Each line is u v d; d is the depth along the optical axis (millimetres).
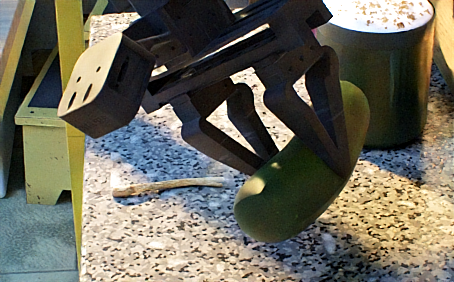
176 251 778
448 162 867
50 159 2414
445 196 828
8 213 2449
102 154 884
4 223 2418
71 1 1518
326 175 724
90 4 2894
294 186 706
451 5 926
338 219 807
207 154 761
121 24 1077
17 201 2487
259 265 764
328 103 717
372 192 834
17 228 2402
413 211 813
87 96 652
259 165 760
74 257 2314
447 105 940
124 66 656
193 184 844
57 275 2266
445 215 808
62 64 1562
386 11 849
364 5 857
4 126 2525
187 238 790
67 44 1548
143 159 877
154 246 783
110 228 801
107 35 1058
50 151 2405
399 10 851
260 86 971
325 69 713
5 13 1008
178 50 694
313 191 713
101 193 839
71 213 2446
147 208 822
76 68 683
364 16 844
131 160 876
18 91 2835
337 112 721
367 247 778
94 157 880
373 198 828
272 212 699
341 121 724
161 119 927
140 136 905
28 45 2935
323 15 681
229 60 707
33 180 2445
